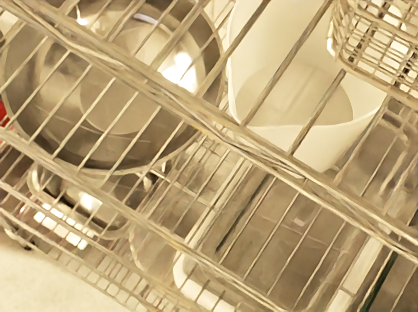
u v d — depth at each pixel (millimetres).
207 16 1116
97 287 1798
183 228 1619
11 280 1966
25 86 1096
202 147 1688
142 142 1128
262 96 388
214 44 1114
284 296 1102
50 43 1133
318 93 1203
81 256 2008
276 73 393
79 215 1267
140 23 1172
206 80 387
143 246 1603
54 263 1993
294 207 1145
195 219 1628
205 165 1672
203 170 1666
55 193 1343
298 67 1367
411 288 1130
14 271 1974
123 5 1160
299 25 740
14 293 1957
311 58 795
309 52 785
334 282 1114
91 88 1160
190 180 1655
